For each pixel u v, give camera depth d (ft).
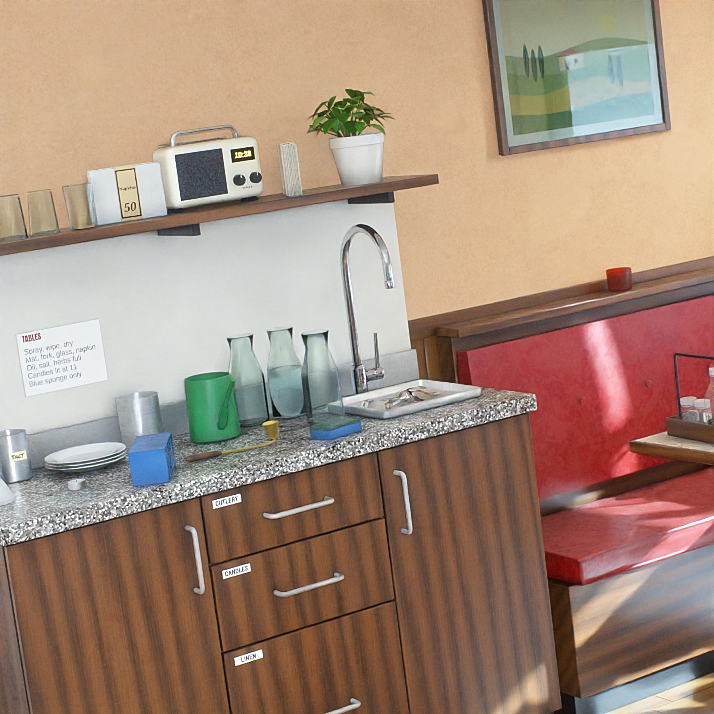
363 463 13.132
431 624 13.565
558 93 16.011
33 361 13.372
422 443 13.411
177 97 14.009
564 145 16.040
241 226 14.274
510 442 13.868
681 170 16.950
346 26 14.815
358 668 13.225
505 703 14.007
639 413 16.166
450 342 15.244
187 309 14.058
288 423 13.956
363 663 13.246
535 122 15.890
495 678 13.936
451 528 13.610
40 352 13.398
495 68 15.564
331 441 13.024
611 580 14.701
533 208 16.009
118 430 13.763
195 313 14.099
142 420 13.456
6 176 13.282
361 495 13.141
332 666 13.098
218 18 14.162
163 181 13.457
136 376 13.853
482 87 15.615
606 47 16.280
